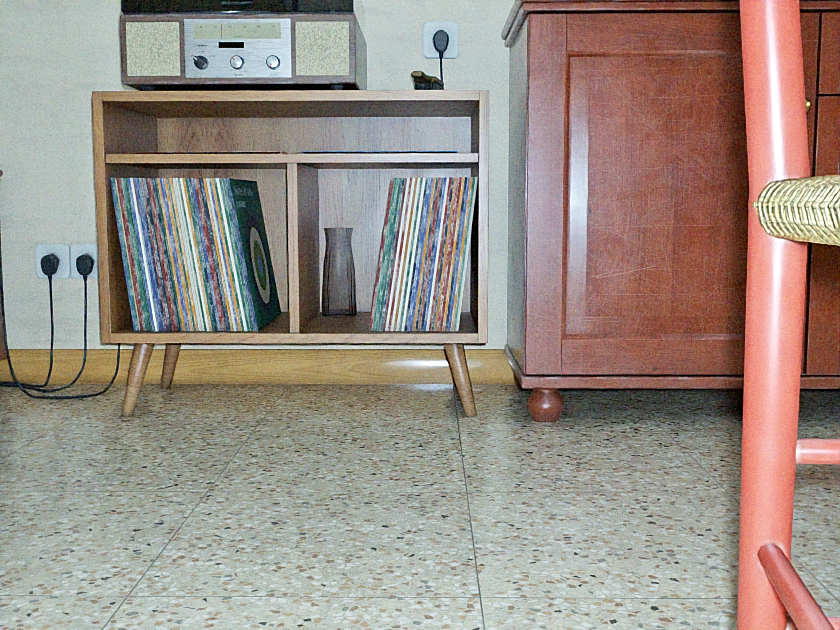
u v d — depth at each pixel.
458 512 1.403
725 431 1.891
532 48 1.854
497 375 2.376
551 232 1.893
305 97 1.911
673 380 1.922
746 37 0.652
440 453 1.730
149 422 1.977
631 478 1.573
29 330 2.394
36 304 2.386
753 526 0.681
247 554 1.238
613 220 1.890
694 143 1.871
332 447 1.774
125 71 1.906
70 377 2.392
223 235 1.970
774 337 0.660
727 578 1.157
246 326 1.993
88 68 2.320
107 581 1.151
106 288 1.960
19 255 2.373
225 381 2.387
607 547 1.261
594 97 1.864
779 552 0.662
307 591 1.121
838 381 1.918
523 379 1.927
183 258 1.980
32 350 2.388
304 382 2.385
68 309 2.387
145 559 1.222
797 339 0.663
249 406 2.129
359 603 1.087
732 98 1.860
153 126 2.275
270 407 2.118
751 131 0.658
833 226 0.510
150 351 2.034
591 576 1.164
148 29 1.895
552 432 1.885
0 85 2.327
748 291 0.674
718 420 1.985
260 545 1.270
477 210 1.976
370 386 2.355
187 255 1.986
